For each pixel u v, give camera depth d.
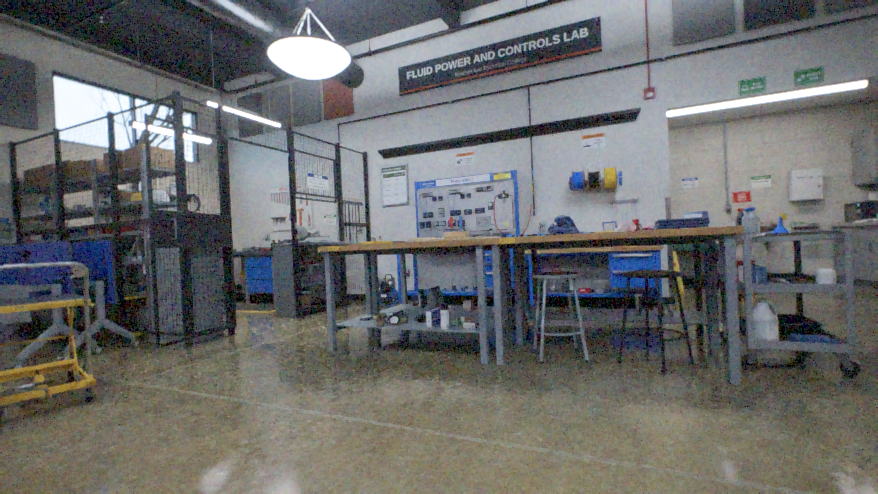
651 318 3.258
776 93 4.652
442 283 6.352
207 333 4.059
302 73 4.833
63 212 4.912
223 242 4.309
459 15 6.099
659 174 5.083
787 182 6.419
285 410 2.264
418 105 6.443
